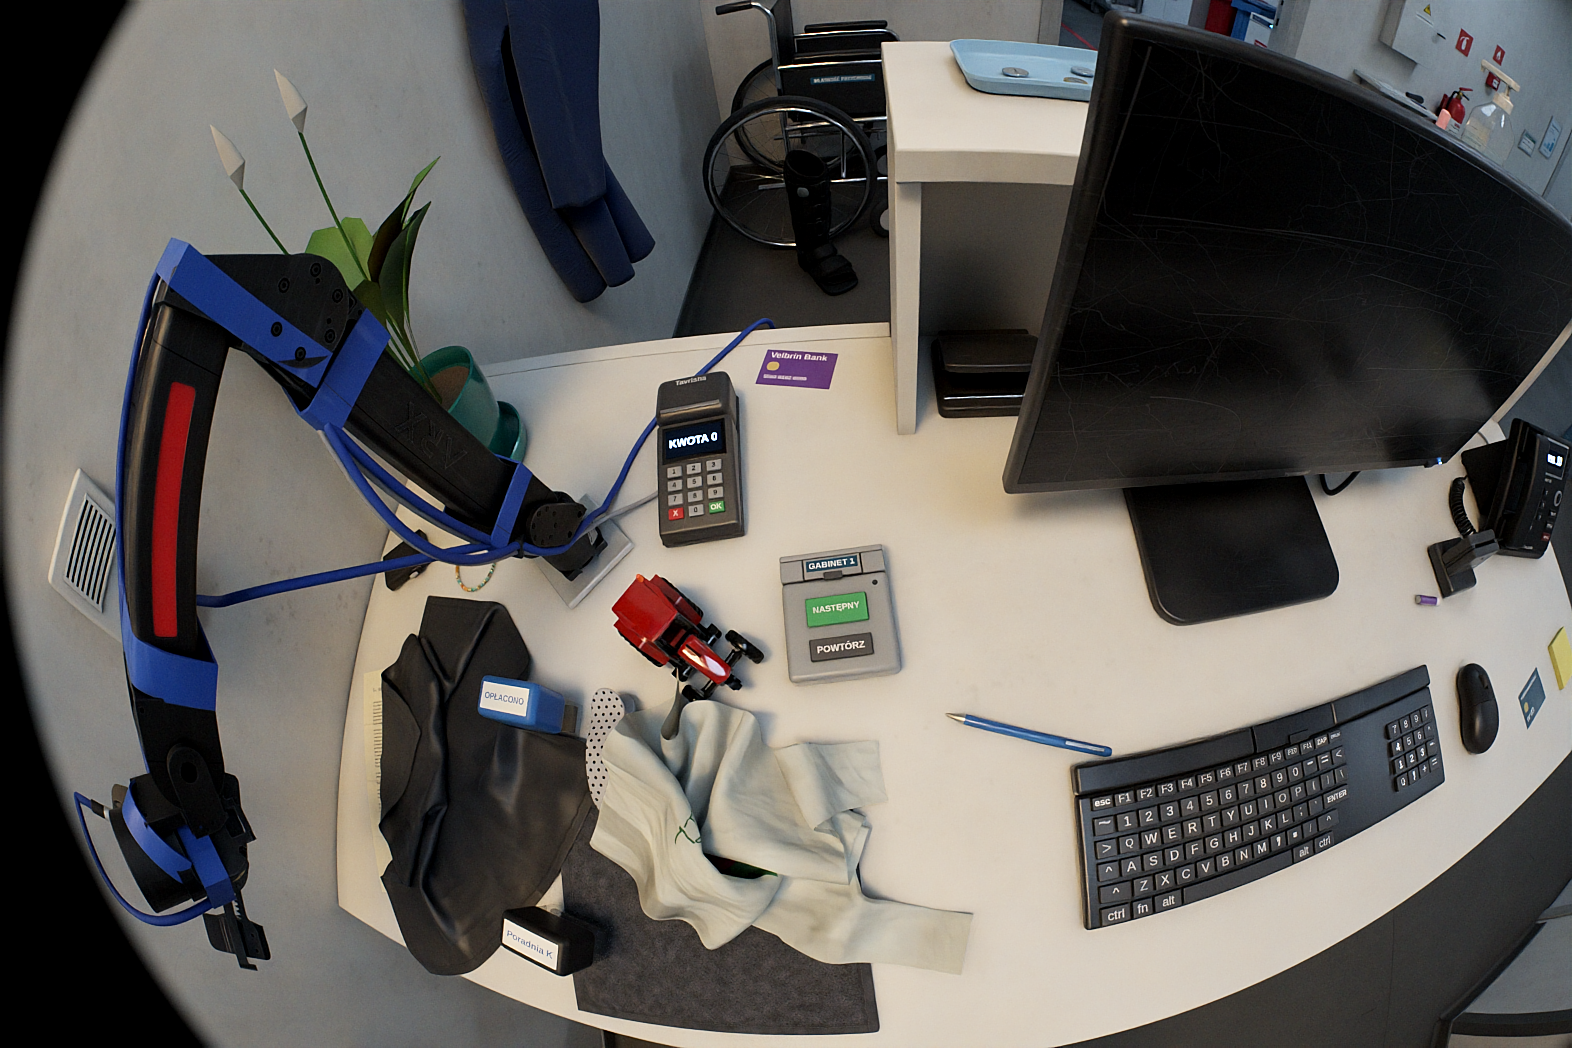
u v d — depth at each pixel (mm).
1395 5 1162
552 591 482
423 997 298
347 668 408
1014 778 394
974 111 345
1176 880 321
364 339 211
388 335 229
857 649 427
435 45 463
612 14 978
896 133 322
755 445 571
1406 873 282
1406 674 384
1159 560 477
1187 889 314
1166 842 339
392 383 241
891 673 434
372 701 399
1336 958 660
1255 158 178
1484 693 336
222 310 108
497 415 528
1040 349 289
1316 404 320
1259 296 243
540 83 631
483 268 712
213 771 95
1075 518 519
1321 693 405
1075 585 482
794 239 1935
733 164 2235
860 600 449
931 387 608
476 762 382
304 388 177
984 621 467
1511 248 178
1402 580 457
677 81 1494
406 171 492
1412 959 569
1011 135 322
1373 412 329
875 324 664
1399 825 314
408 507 260
